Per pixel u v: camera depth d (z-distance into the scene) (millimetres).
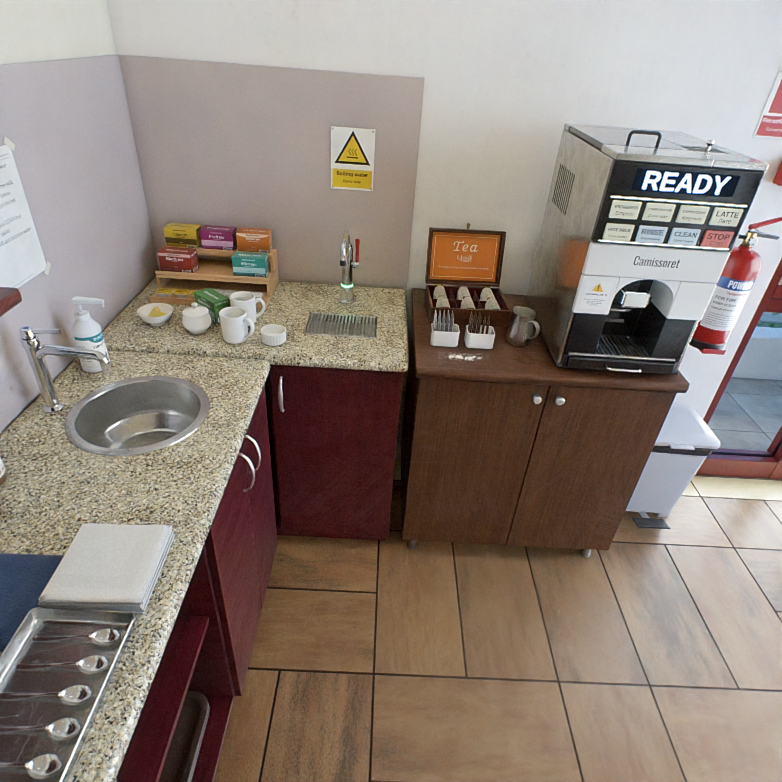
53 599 878
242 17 1642
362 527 2081
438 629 1897
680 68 1707
